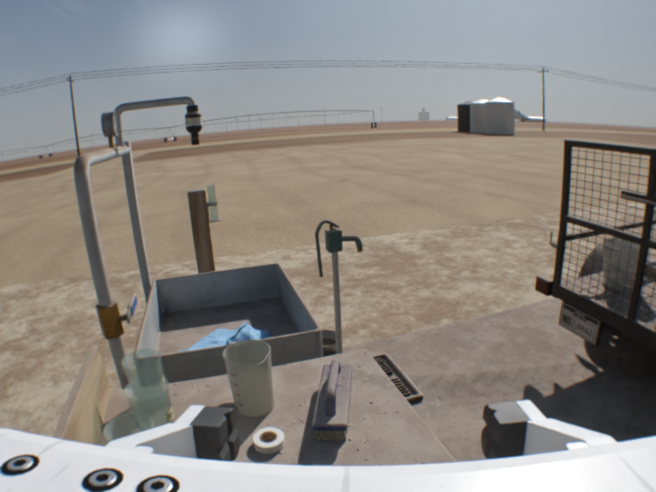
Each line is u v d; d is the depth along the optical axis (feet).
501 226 17.998
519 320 9.539
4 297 12.682
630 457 0.214
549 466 0.224
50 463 0.240
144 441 0.331
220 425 0.378
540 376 7.287
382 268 13.742
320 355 3.730
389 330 9.662
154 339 4.316
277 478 0.241
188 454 0.369
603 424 5.723
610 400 6.245
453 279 12.413
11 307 11.813
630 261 6.723
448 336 9.153
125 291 12.902
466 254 14.582
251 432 2.409
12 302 12.225
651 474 0.194
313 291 12.214
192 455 0.373
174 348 4.399
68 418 1.922
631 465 0.206
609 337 8.235
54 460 0.244
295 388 2.840
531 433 0.339
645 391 6.268
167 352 4.317
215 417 0.395
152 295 4.664
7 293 13.055
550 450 0.318
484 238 16.356
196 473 0.244
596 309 6.705
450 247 15.480
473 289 11.579
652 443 0.225
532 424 0.338
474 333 9.170
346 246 16.371
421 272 13.163
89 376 2.398
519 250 14.628
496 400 6.801
